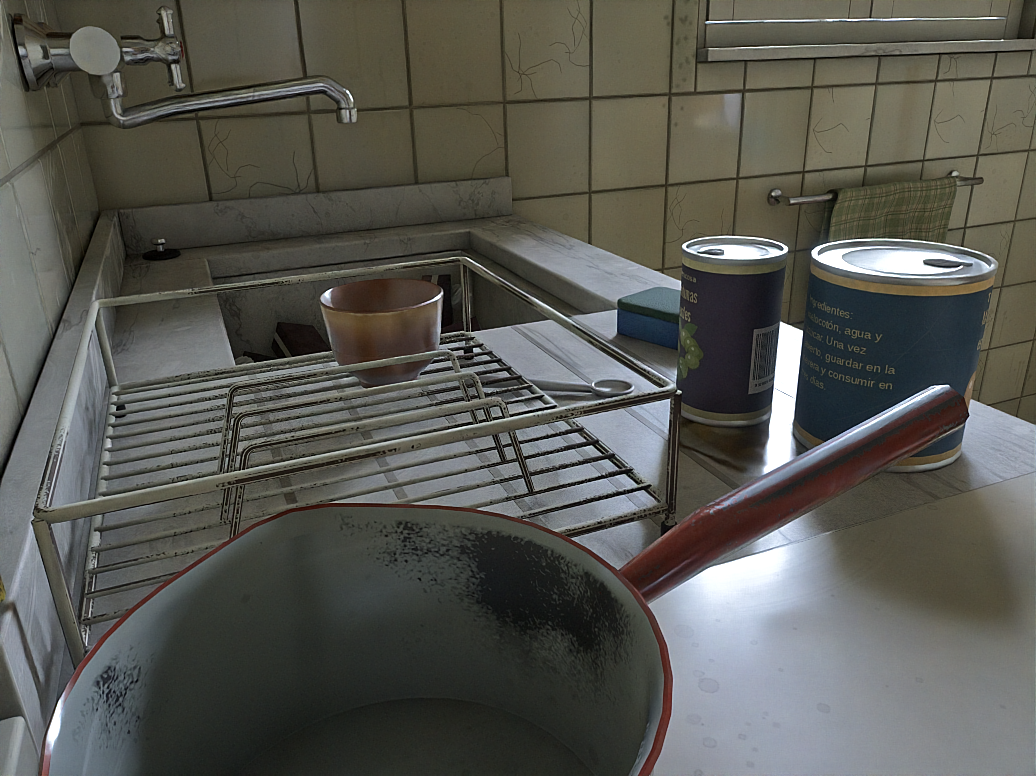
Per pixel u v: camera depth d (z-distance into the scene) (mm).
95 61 681
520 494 419
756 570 370
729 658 317
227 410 423
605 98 1319
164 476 503
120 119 780
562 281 930
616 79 1314
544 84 1270
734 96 1407
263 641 267
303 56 1126
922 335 448
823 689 300
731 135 1432
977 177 1615
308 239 1169
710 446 520
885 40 1535
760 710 291
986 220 1748
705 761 271
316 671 283
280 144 1152
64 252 713
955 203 1696
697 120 1395
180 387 642
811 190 1540
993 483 438
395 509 274
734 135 1434
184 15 1055
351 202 1197
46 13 895
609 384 611
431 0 1164
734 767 268
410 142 1221
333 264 1151
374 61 1163
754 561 376
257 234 1161
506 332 748
